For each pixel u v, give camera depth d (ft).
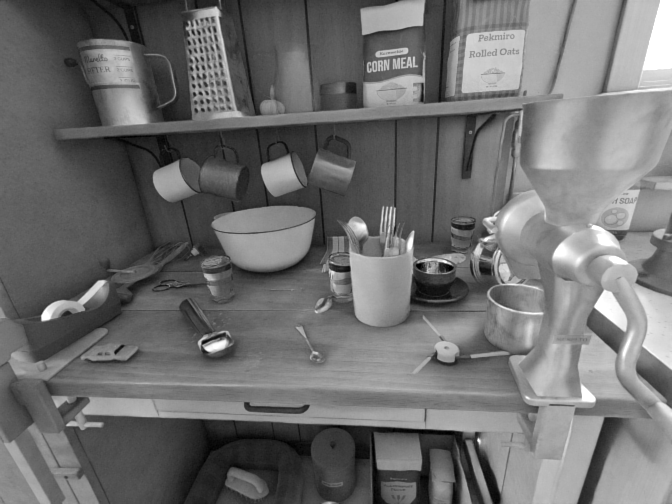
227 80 2.130
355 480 3.766
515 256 1.349
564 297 1.072
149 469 3.149
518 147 2.442
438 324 1.731
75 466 2.436
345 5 2.366
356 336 1.675
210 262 2.049
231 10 2.452
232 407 1.772
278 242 2.201
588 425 1.542
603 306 1.683
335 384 1.370
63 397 1.900
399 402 1.339
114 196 2.778
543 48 2.341
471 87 2.006
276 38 2.489
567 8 2.245
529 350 1.446
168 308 2.078
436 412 1.653
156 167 2.968
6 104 1.982
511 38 1.914
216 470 3.645
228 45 2.124
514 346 1.460
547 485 1.785
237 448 3.887
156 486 3.245
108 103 2.189
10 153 1.997
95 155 2.598
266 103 2.399
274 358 1.552
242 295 2.183
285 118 2.005
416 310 1.880
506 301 1.660
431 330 1.685
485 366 1.417
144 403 1.850
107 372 1.534
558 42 2.319
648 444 1.384
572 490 1.709
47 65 2.235
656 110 0.827
